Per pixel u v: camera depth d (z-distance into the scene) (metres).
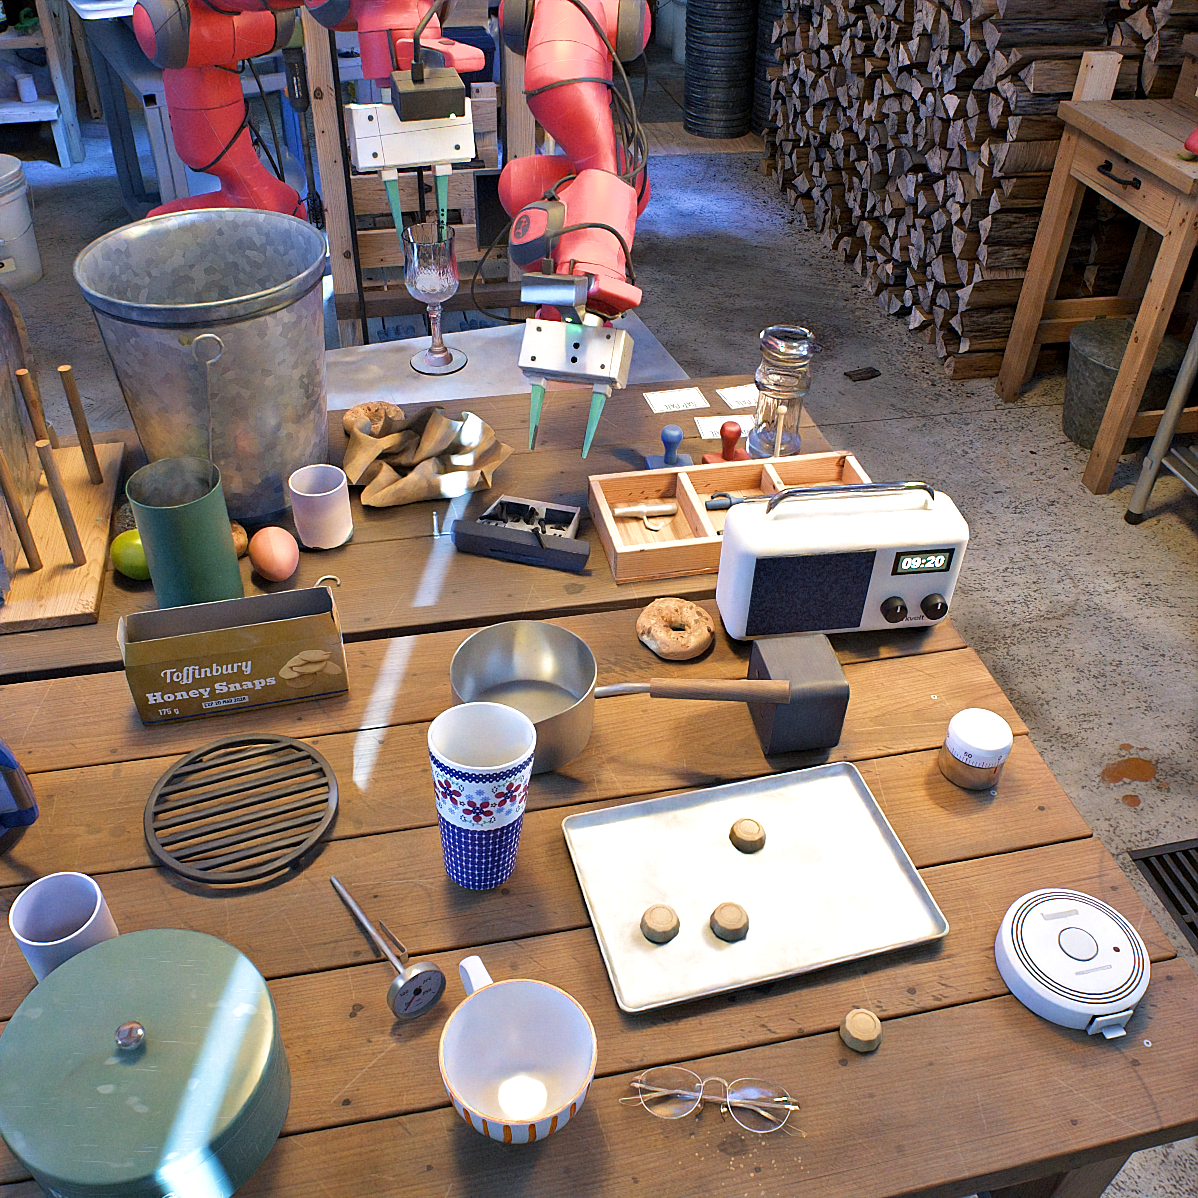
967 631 2.468
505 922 0.996
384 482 1.518
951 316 3.350
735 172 4.667
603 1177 0.827
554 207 1.434
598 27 1.495
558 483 1.580
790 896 1.020
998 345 3.296
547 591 1.398
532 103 1.522
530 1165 0.833
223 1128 0.761
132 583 1.389
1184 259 2.493
